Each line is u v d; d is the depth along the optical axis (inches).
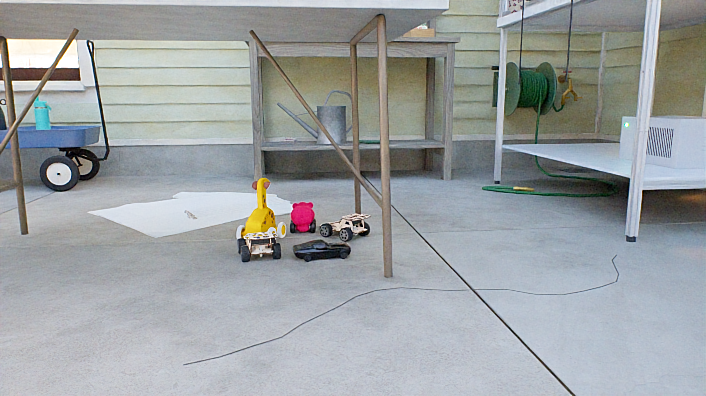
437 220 85.53
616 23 113.66
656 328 45.35
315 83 138.17
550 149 108.89
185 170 138.09
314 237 75.57
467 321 46.99
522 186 117.56
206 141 137.04
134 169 136.50
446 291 54.28
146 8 48.84
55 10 49.67
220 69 135.03
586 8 94.10
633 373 38.01
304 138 139.92
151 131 135.66
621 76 138.84
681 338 43.45
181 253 68.10
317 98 139.02
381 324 46.46
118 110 133.83
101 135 134.30
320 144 126.67
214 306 50.69
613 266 61.95
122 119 134.13
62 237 76.28
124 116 134.13
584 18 106.13
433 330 45.21
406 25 61.31
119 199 104.91
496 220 85.31
